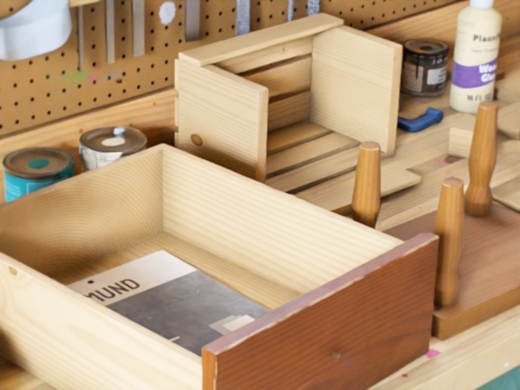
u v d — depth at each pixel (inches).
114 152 72.81
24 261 66.76
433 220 73.31
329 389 58.70
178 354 53.92
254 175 75.79
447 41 98.10
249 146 75.43
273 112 84.49
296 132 85.21
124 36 77.79
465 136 82.67
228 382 53.39
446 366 62.88
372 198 67.43
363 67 82.30
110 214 70.04
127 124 80.27
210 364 52.65
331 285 57.19
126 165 69.81
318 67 85.03
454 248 64.19
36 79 74.64
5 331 61.71
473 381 64.28
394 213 76.44
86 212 68.77
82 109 77.46
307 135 84.85
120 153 72.81
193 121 78.34
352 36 82.26
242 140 75.72
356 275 58.00
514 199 78.44
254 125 74.66
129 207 70.90
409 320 61.73
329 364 58.13
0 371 61.50
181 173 71.01
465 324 65.52
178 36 80.53
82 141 74.33
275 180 79.01
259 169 75.73
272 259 68.34
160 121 81.95
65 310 58.16
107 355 57.09
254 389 54.77
